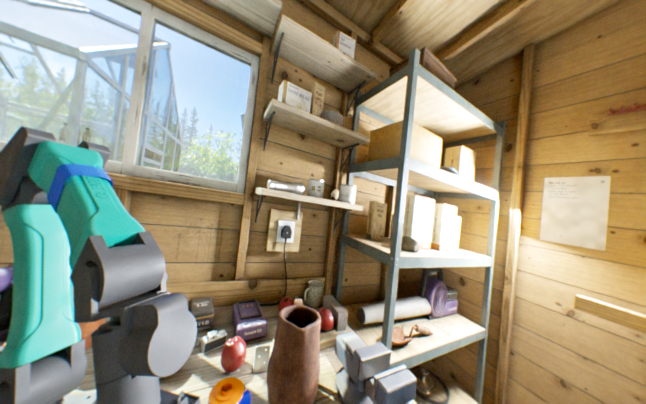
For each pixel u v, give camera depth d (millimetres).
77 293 231
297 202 1016
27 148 282
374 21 1084
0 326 465
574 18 964
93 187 291
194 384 476
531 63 1092
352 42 947
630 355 766
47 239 315
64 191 278
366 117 1220
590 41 938
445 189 1300
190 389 463
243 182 874
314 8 1004
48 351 301
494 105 1260
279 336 437
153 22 713
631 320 730
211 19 772
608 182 852
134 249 268
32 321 293
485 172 1265
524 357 1025
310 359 430
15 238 307
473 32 1044
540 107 1068
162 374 217
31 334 290
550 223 990
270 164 943
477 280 1242
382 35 1083
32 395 282
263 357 538
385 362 497
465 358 1254
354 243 970
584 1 894
